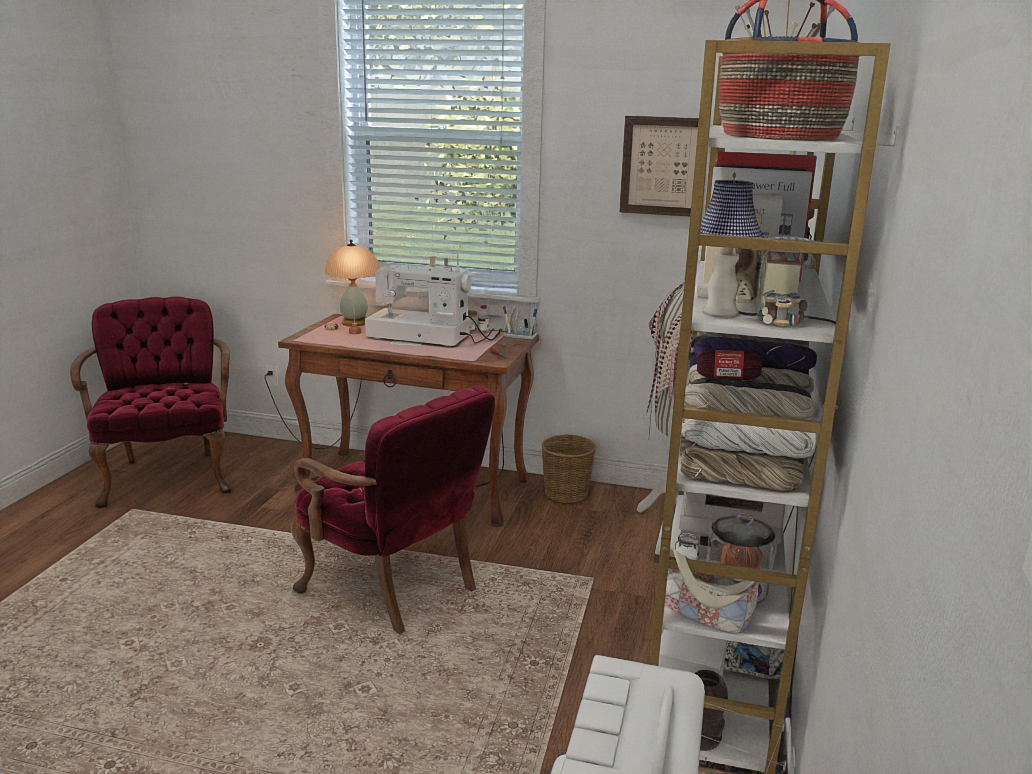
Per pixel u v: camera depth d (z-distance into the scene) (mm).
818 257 2127
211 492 3993
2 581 3236
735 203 1572
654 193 3679
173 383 4122
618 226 3782
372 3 3801
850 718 1349
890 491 1248
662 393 3523
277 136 4066
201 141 4179
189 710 2590
